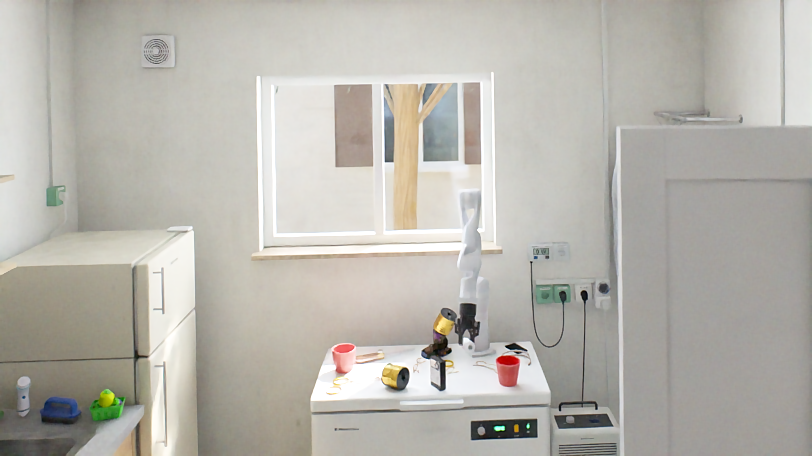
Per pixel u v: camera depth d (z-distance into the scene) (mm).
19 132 2967
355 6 3499
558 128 3550
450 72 3523
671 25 3569
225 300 3488
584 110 3555
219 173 3480
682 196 1641
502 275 3546
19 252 2953
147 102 3461
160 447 2802
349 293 3514
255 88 3483
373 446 2844
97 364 2702
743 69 3140
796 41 2692
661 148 1630
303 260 3502
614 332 3574
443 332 3216
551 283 3541
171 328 2943
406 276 3526
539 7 3539
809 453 1625
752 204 1628
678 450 1649
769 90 2907
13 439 2449
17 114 2954
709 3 3500
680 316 1645
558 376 3565
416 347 3331
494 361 3163
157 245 2969
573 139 3554
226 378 3493
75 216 3431
